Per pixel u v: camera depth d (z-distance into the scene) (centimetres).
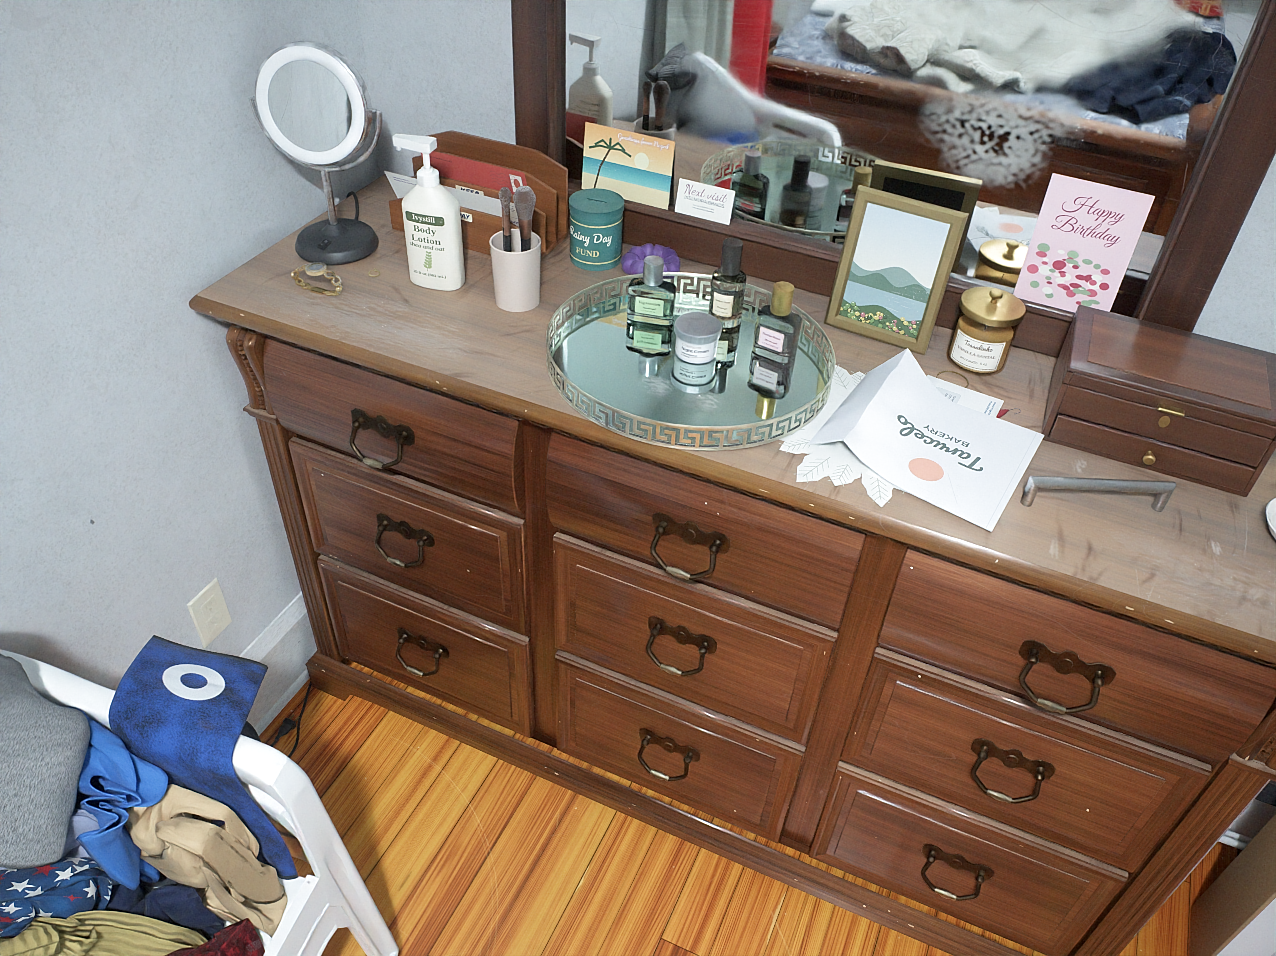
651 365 131.4
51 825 101.3
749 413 124.3
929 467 118.1
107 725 116.3
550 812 183.7
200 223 142.2
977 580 116.2
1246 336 131.2
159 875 117.2
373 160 174.8
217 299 140.4
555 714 176.7
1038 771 129.7
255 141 147.1
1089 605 109.9
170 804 112.9
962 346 132.9
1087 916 145.2
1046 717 124.7
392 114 168.5
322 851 125.4
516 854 177.1
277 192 154.9
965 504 113.2
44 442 128.7
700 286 145.5
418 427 140.2
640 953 164.8
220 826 114.5
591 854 177.8
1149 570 107.7
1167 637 109.9
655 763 169.1
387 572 169.0
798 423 122.2
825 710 144.7
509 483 138.8
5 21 106.4
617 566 141.8
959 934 160.0
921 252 132.2
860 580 126.4
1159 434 117.5
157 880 116.8
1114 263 128.3
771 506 123.3
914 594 119.8
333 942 163.6
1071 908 146.2
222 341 153.9
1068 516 113.8
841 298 139.6
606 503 132.8
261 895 117.1
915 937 163.8
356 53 161.7
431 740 194.2
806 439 122.0
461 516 151.2
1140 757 121.8
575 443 131.1
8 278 116.6
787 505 119.6
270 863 121.4
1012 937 156.2
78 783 106.8
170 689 118.1
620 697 161.8
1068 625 113.6
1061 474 119.5
